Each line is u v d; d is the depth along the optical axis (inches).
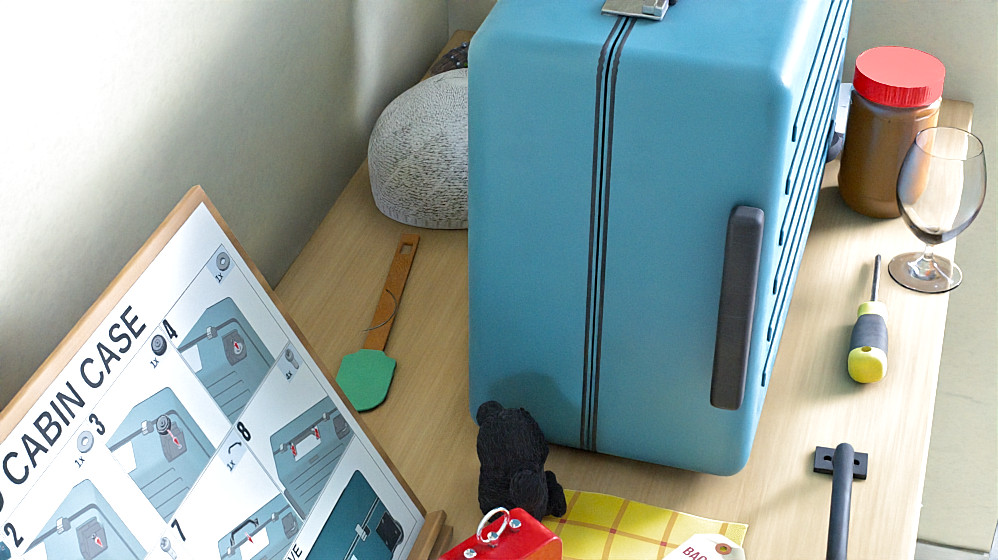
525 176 48.46
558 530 51.53
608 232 48.70
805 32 47.64
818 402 56.84
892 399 57.01
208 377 44.52
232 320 46.03
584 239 49.07
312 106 64.88
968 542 88.96
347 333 59.73
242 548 43.66
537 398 52.87
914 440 55.27
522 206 49.06
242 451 44.78
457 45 77.96
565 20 47.41
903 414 56.36
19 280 45.55
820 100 55.53
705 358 50.17
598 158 47.43
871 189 65.29
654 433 52.30
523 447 49.39
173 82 52.66
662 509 52.38
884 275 63.03
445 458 54.30
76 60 46.50
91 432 40.44
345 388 56.90
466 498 52.76
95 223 49.23
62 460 39.41
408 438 55.09
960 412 84.62
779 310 54.72
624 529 51.66
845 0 58.70
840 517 49.61
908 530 51.79
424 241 64.58
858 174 65.34
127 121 50.09
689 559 50.51
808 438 55.30
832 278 62.84
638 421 52.22
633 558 50.62
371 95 71.49
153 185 52.54
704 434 51.76
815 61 50.28
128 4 48.89
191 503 42.58
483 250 50.34
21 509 37.96
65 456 39.52
